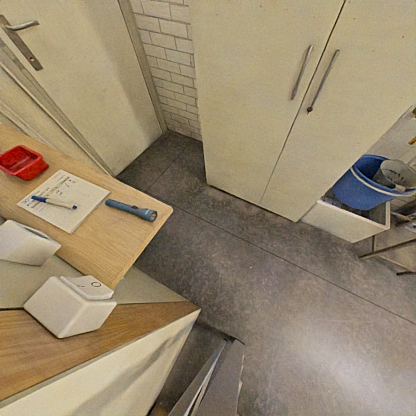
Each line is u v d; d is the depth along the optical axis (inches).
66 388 5.43
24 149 20.97
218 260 51.12
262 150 39.28
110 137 58.24
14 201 18.85
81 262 15.62
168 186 64.98
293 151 35.70
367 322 43.67
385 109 23.74
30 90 37.29
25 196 19.20
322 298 46.32
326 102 26.32
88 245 16.43
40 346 5.60
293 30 21.95
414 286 48.15
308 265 50.72
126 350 8.76
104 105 52.32
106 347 7.47
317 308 45.10
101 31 44.28
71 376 5.41
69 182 19.94
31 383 4.39
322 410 35.70
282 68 25.58
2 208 18.38
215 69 30.20
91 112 49.93
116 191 19.71
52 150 23.01
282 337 41.87
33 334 5.89
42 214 17.77
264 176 45.74
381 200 41.26
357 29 19.50
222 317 43.81
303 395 36.79
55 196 18.92
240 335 41.96
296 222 57.91
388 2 17.27
